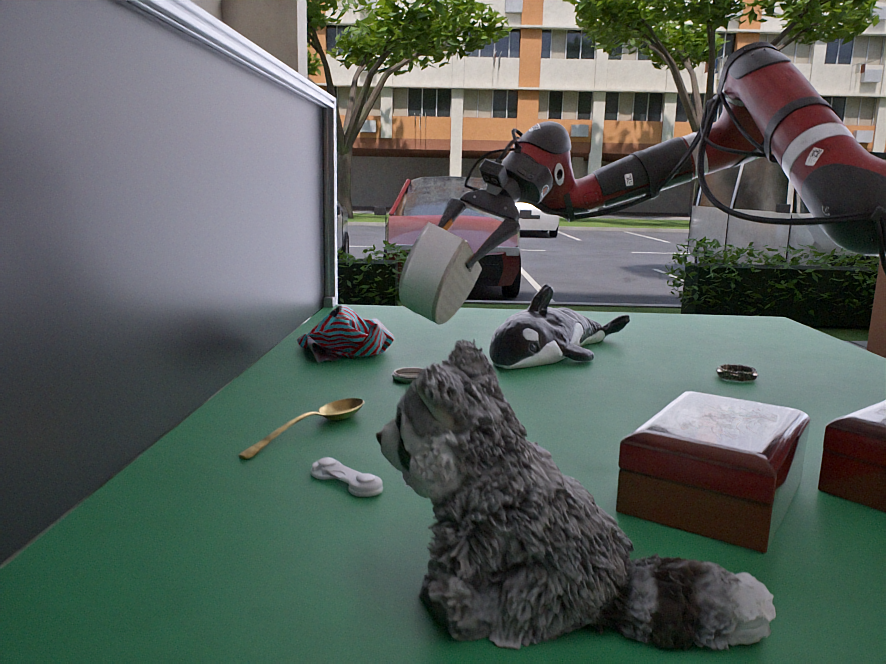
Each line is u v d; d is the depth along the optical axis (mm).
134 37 845
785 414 808
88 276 758
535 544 526
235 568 633
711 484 695
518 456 548
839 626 567
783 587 621
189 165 1021
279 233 1517
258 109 1342
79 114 732
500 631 536
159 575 619
